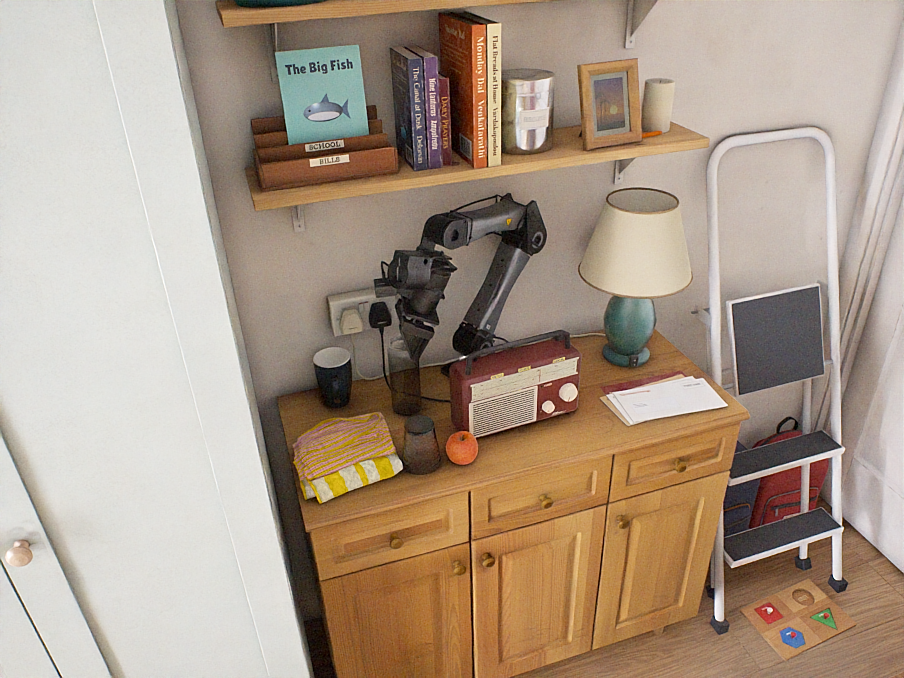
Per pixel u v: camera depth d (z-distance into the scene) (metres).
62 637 1.140
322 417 1.603
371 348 1.716
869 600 2.086
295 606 1.358
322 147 1.325
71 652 1.161
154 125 0.821
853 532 2.310
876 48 1.745
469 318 1.609
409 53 1.304
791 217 1.924
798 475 2.221
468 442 1.429
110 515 1.066
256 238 1.499
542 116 1.393
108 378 0.961
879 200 1.919
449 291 1.706
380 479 1.412
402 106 1.354
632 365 1.714
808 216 1.941
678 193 1.773
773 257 1.974
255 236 1.496
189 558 1.152
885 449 2.142
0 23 0.734
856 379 2.196
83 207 0.847
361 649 1.568
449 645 1.652
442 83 1.305
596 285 1.595
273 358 1.648
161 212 0.870
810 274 2.051
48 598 1.095
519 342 1.460
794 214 1.922
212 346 0.977
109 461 1.022
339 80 1.322
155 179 0.850
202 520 1.123
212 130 1.369
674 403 1.591
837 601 2.088
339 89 1.327
